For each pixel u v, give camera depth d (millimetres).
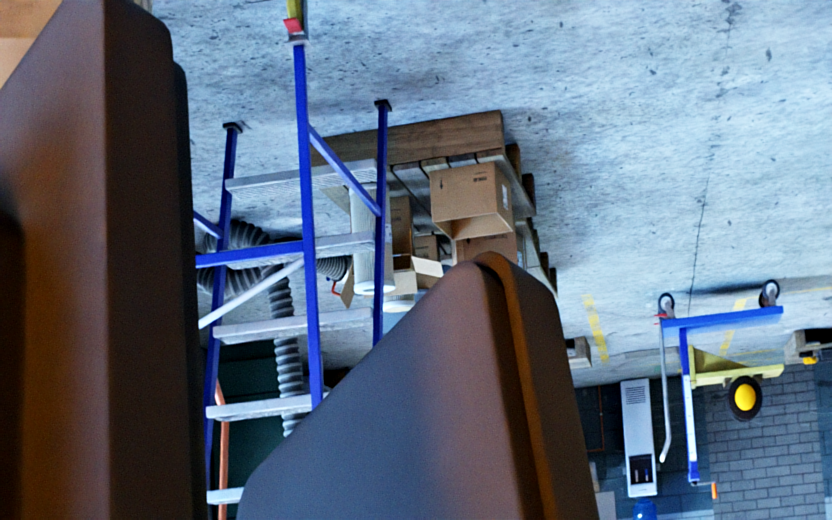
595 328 12433
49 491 78
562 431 106
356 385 118
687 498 16695
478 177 6069
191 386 82
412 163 6054
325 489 118
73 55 91
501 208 6148
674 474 16744
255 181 5629
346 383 119
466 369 109
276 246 4282
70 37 92
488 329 108
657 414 16842
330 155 4634
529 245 7817
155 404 78
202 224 5330
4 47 2819
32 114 93
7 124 96
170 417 78
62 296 83
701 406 16775
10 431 81
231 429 11203
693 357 10955
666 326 10900
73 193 86
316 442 120
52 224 86
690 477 10870
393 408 114
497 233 6435
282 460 123
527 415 106
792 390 16640
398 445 112
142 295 81
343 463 117
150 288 82
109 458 74
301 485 120
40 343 83
